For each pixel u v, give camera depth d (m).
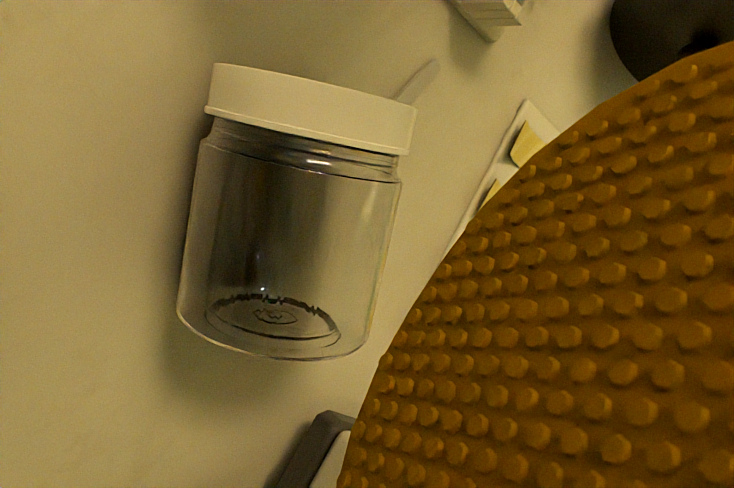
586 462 0.057
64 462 0.223
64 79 0.186
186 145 0.214
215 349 0.246
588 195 0.075
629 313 0.061
